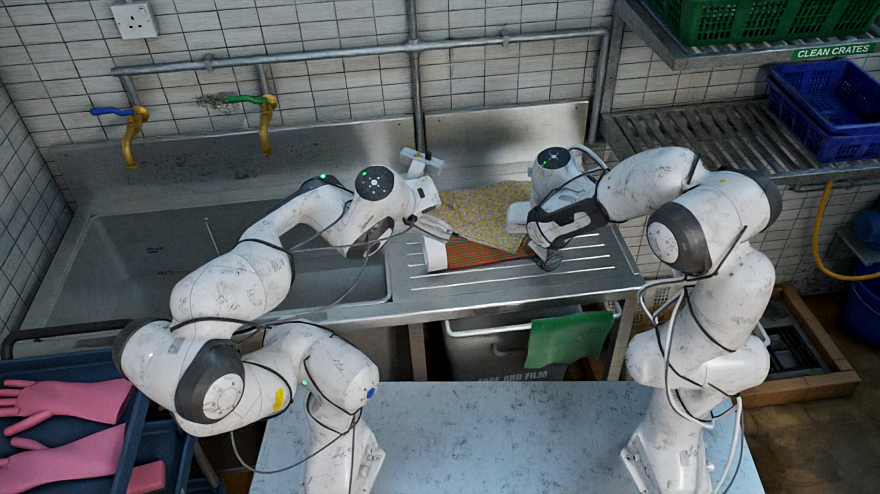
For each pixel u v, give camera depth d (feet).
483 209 6.163
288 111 6.140
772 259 8.430
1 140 5.518
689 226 3.087
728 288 3.197
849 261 8.653
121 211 6.370
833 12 4.770
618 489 4.500
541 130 6.557
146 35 5.387
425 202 4.112
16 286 5.508
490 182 6.558
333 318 5.236
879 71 6.680
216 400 2.879
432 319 5.326
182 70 5.609
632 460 4.624
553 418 4.936
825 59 6.502
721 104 6.583
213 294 2.994
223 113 6.070
